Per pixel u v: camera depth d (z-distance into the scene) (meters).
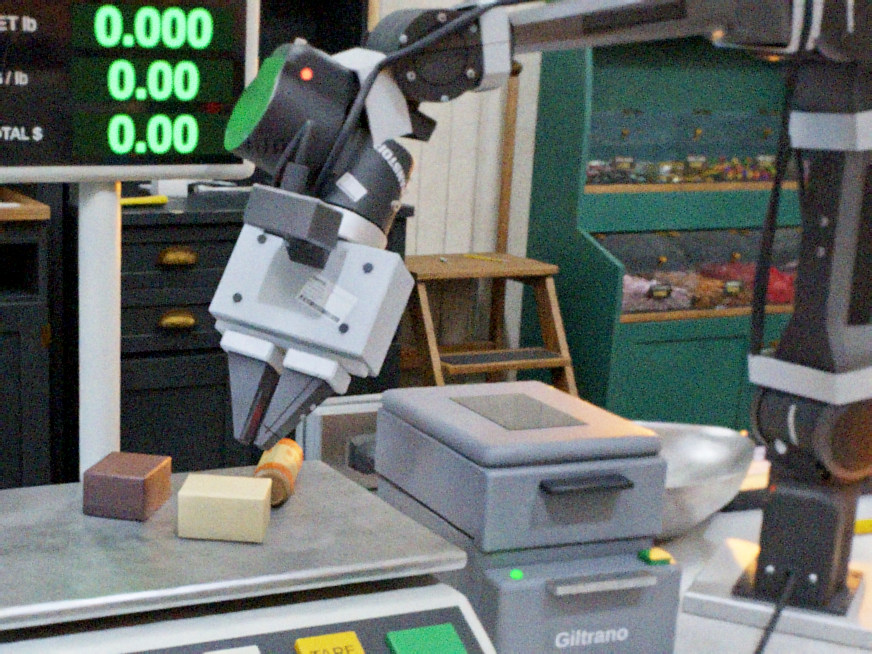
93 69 0.886
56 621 0.746
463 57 0.857
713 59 4.381
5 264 3.621
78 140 0.894
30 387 3.374
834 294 0.987
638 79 4.296
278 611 0.797
